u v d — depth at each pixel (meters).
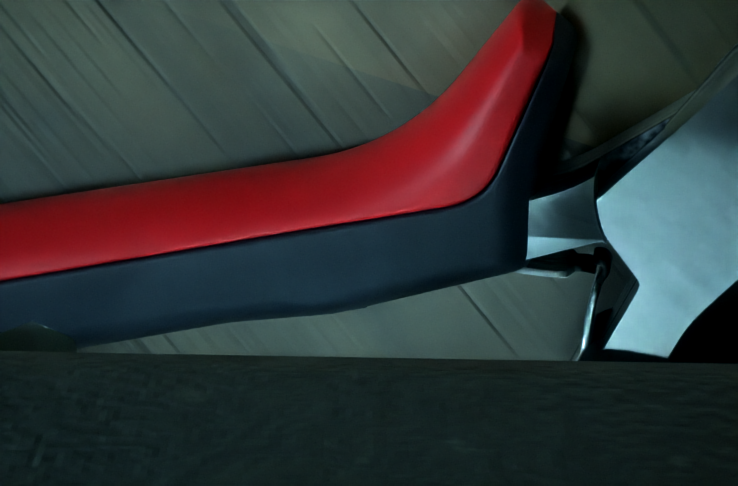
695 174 0.126
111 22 0.141
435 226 0.129
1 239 0.139
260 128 0.142
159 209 0.136
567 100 0.136
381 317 0.146
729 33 0.132
